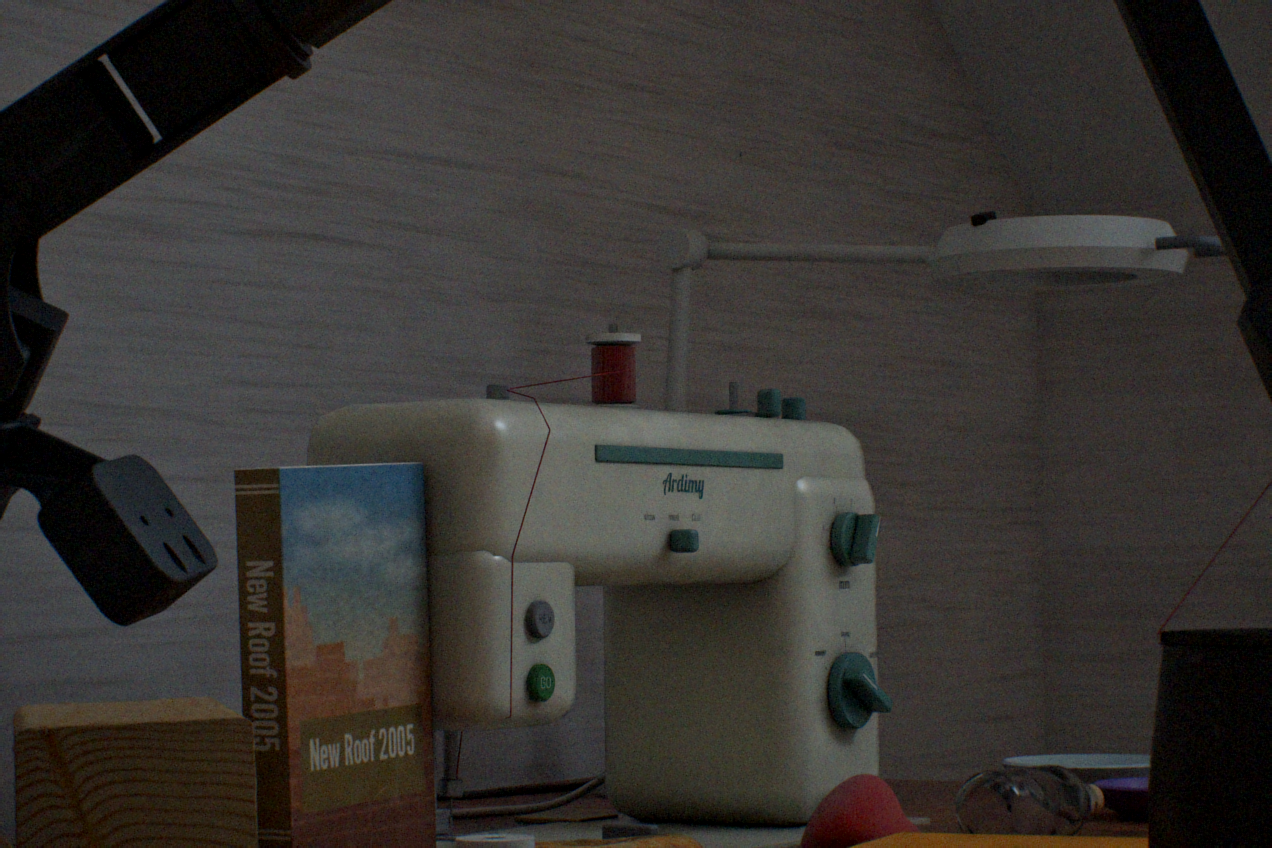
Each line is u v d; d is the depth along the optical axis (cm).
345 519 136.8
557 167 212.7
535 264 210.0
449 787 146.6
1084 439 273.3
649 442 152.5
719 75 231.6
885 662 249.8
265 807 133.6
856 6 250.2
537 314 209.9
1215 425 266.4
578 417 148.2
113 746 110.3
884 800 134.8
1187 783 87.5
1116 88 261.6
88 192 95.4
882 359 251.5
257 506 133.8
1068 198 274.1
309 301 189.2
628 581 152.9
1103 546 271.9
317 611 134.8
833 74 246.5
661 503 153.0
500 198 206.8
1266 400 263.9
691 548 152.7
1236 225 89.1
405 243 197.7
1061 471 274.4
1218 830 86.0
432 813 141.3
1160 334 269.6
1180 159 265.4
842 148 247.3
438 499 142.1
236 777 111.1
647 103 222.9
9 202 94.9
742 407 232.4
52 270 170.3
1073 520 273.6
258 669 133.8
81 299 172.1
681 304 205.6
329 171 191.4
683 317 205.7
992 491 267.5
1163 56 89.7
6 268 95.3
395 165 197.1
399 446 143.5
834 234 245.6
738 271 232.7
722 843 155.5
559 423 146.2
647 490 151.9
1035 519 274.5
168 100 95.6
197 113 95.7
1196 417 267.4
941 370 260.3
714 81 230.9
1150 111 262.2
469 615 141.0
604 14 218.5
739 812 164.8
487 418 142.0
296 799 133.1
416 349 198.2
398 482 140.1
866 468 248.4
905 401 254.6
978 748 263.2
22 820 109.5
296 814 133.1
